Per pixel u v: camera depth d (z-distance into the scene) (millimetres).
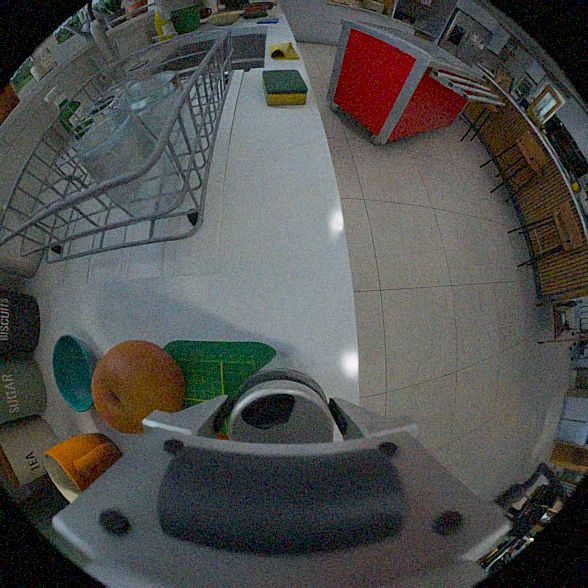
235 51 505
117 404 111
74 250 197
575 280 706
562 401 1049
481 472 918
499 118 1147
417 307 1154
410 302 1156
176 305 195
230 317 197
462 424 1022
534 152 707
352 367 194
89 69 164
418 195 1308
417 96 787
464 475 923
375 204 1260
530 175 1071
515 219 1422
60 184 216
